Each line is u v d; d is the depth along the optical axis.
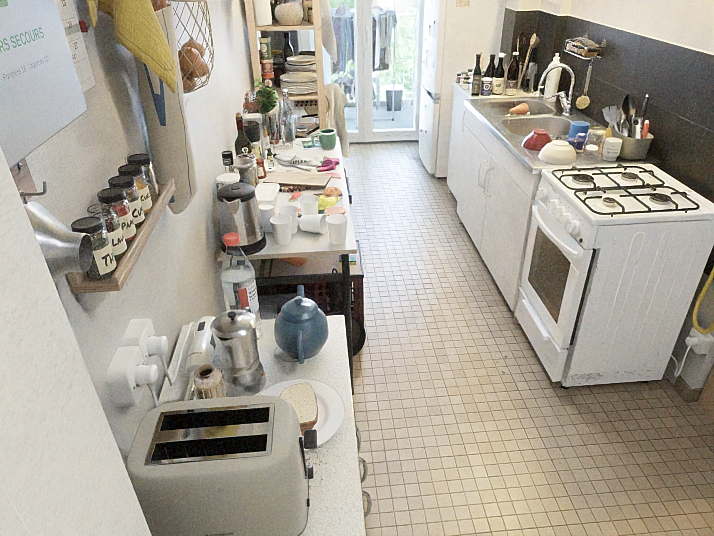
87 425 0.448
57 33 0.585
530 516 1.822
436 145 4.246
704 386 2.206
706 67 2.027
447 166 4.340
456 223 3.718
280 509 0.806
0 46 0.477
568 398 2.286
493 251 2.934
